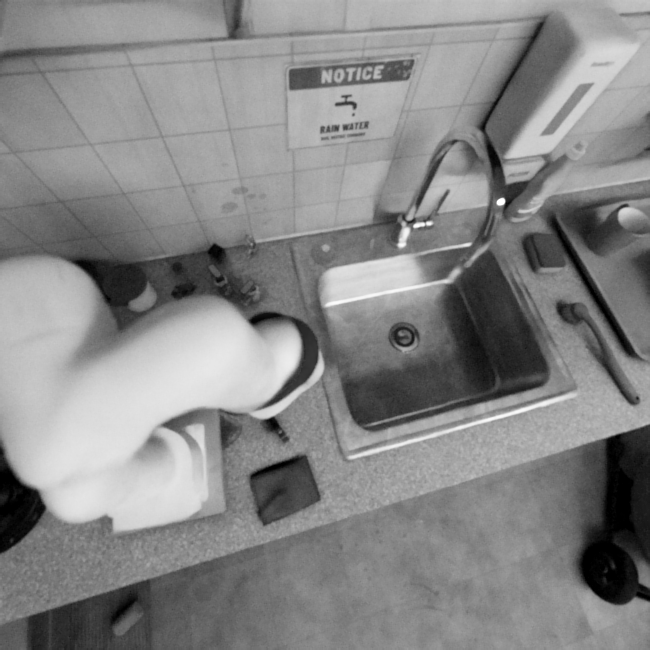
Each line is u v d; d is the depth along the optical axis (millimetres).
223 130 512
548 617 1320
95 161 507
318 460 627
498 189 459
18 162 480
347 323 917
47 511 564
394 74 494
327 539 1357
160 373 197
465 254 551
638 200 906
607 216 907
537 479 1508
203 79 439
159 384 197
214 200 641
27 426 186
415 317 941
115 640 1189
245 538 572
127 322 695
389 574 1330
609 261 851
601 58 450
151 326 208
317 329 721
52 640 1175
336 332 905
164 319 211
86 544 552
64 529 557
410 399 854
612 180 942
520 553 1394
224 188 619
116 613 1218
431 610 1298
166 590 1255
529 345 777
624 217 818
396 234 784
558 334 766
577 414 700
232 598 1262
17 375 195
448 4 436
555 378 724
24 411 188
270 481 598
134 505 500
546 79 484
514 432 676
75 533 556
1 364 198
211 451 603
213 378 210
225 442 625
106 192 564
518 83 531
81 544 551
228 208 670
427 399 858
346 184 690
